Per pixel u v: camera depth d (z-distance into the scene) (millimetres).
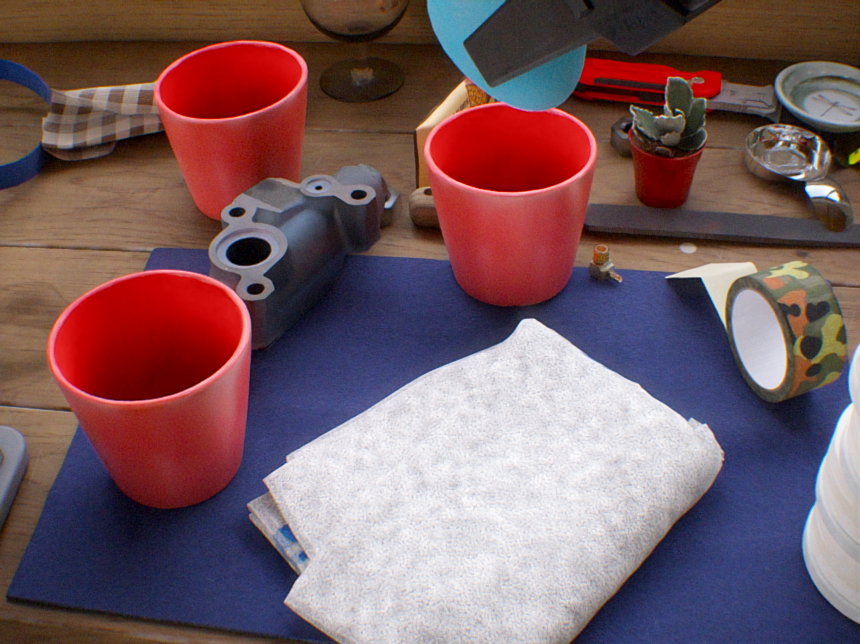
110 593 631
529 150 806
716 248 832
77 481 688
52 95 1020
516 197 712
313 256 763
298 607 600
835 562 591
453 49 465
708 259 824
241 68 884
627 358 750
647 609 613
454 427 659
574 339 764
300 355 762
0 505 665
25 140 968
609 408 662
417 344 766
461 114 787
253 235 752
